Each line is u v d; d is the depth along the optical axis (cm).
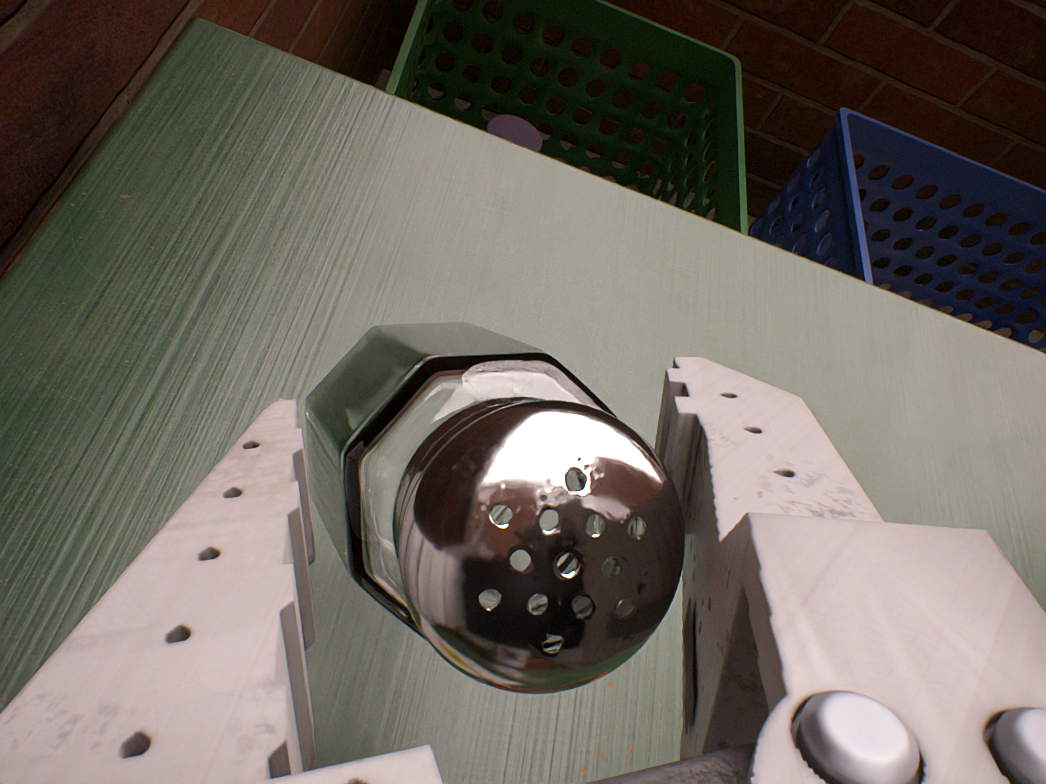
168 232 24.4
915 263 118.1
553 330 27.6
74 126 30.4
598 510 7.4
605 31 95.0
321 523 21.4
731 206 83.5
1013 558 29.4
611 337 28.3
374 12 95.8
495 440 7.4
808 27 102.9
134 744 5.0
